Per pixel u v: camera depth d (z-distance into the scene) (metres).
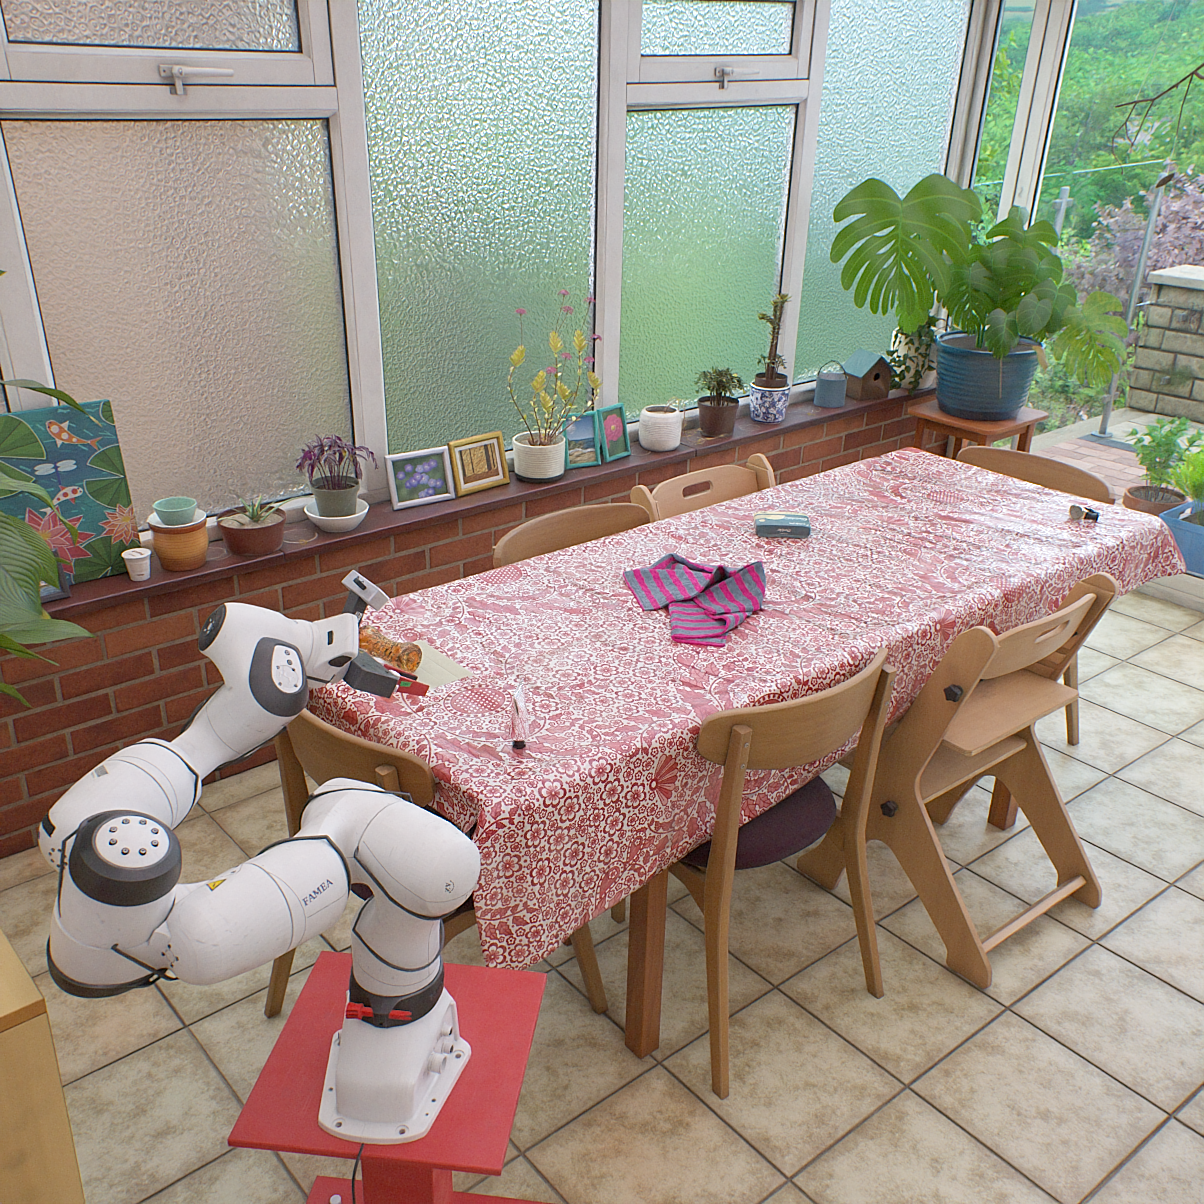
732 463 4.116
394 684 1.741
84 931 1.235
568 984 2.572
